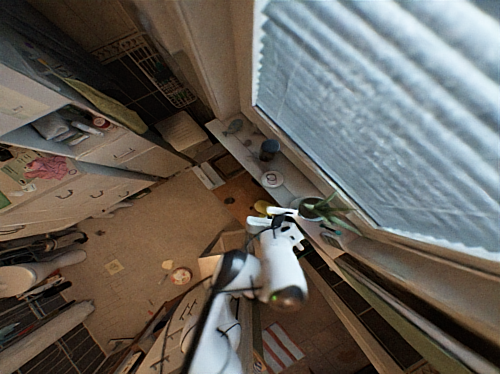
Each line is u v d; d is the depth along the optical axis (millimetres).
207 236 1463
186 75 467
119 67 610
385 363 479
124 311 1390
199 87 450
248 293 235
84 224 1482
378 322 594
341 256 673
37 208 762
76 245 1460
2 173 665
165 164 1137
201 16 225
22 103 402
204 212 1489
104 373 1150
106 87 632
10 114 411
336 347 1345
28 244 1342
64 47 446
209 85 358
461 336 286
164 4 231
